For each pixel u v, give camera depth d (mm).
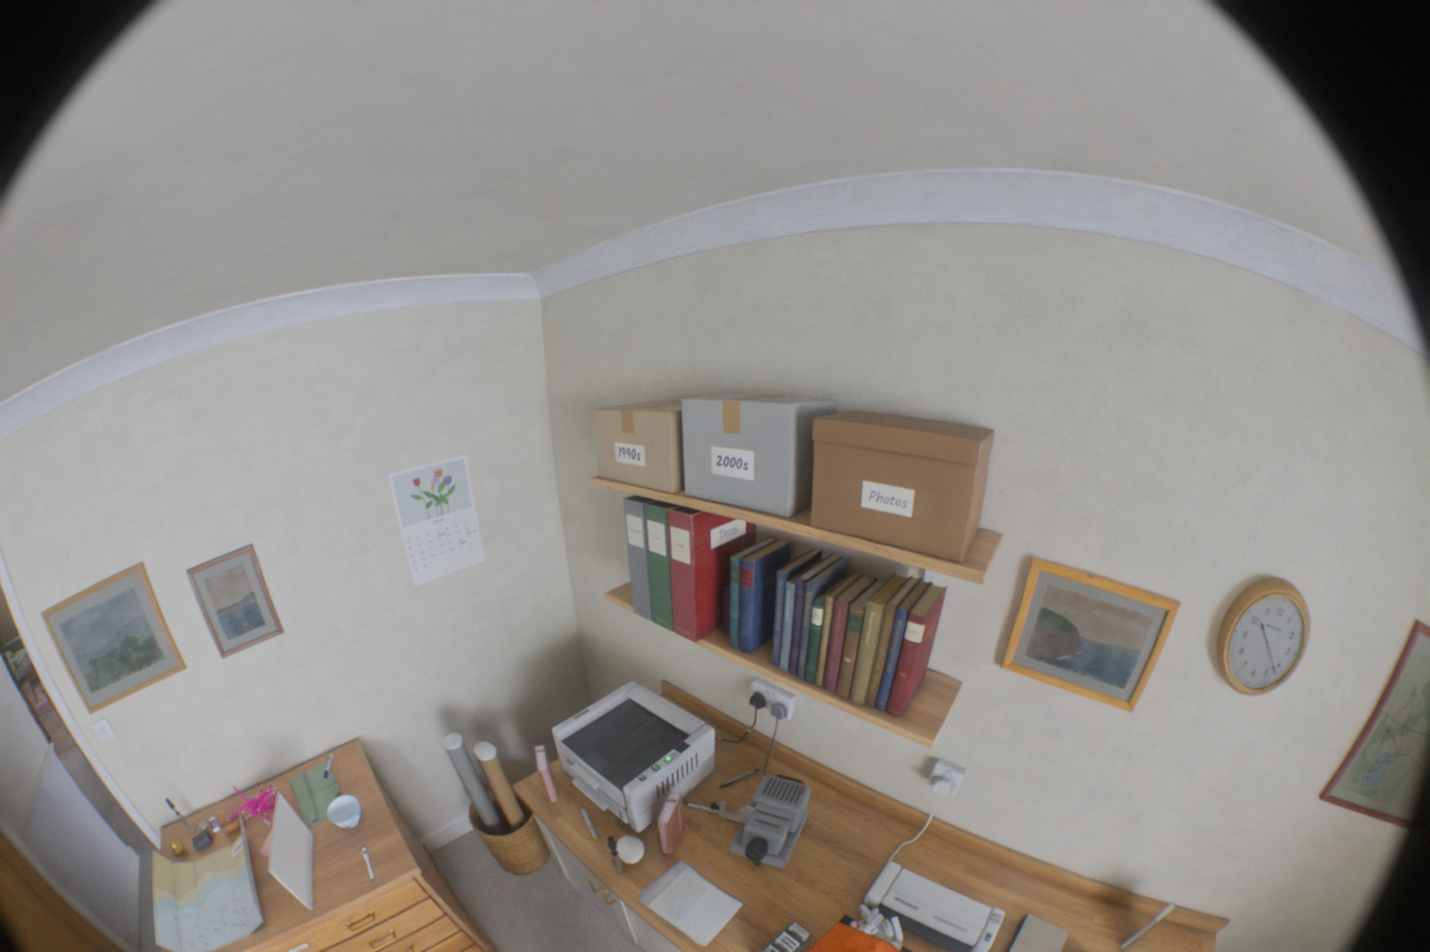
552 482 1853
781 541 1109
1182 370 431
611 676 2077
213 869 716
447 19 179
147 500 726
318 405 1108
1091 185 378
